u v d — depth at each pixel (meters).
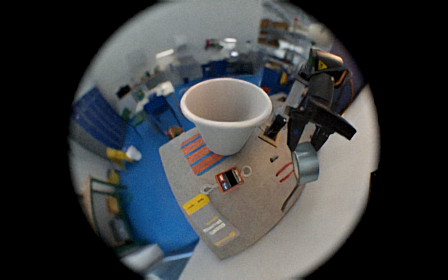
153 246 0.451
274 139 0.475
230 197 0.337
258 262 0.115
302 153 0.140
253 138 0.489
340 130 0.056
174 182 0.361
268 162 0.417
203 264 0.176
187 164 0.410
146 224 0.704
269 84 2.374
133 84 1.643
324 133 0.112
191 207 0.295
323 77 0.061
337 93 0.291
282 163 0.411
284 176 0.375
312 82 0.087
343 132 0.054
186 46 1.770
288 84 2.778
